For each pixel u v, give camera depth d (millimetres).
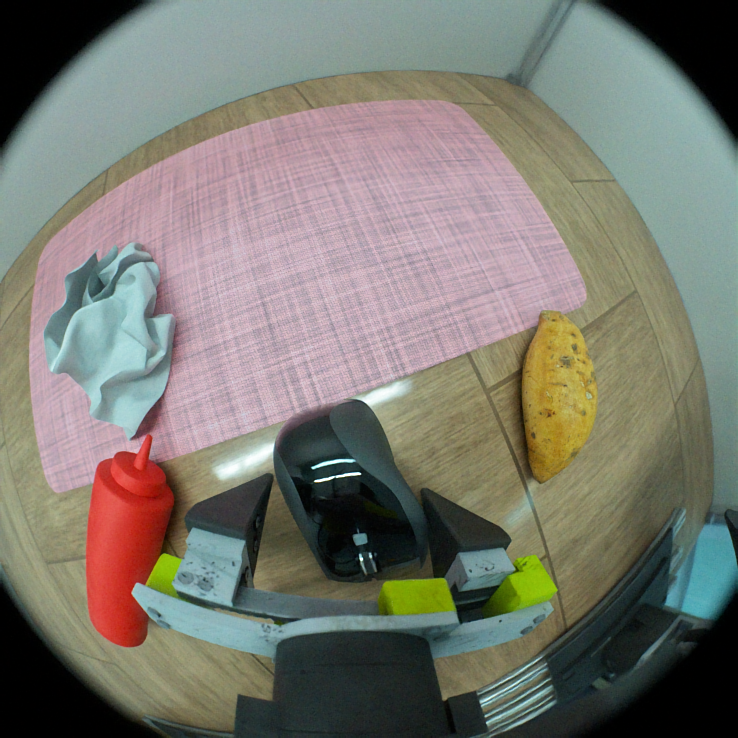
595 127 241
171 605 58
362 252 194
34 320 152
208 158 198
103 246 174
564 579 171
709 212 139
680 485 201
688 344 237
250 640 63
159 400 163
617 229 244
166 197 188
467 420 184
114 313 131
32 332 150
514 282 205
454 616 67
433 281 196
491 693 128
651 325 225
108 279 140
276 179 199
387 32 183
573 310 210
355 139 215
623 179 257
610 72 138
